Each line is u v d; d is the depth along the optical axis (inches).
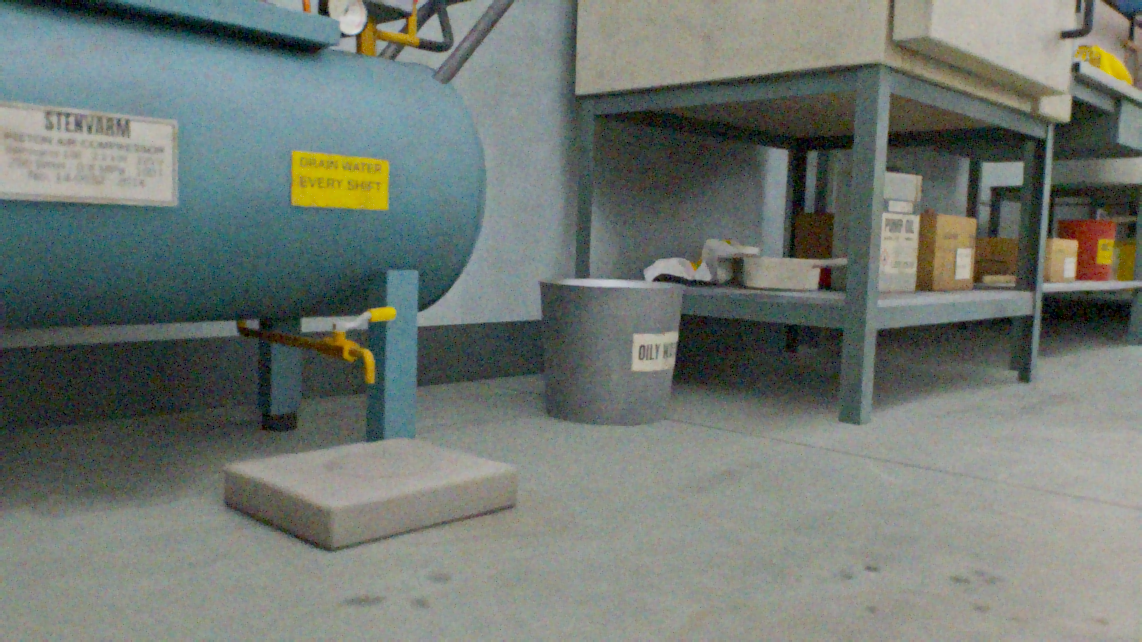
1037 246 87.91
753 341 107.60
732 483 47.01
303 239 43.43
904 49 63.08
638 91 75.78
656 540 37.61
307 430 56.33
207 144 39.26
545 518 40.10
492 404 67.14
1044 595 32.90
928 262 81.58
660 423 62.07
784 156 109.24
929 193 138.21
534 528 38.66
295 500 36.36
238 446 51.60
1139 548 38.58
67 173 35.39
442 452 43.85
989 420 67.12
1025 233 95.08
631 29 75.24
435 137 48.11
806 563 35.44
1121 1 168.42
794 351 105.72
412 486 37.74
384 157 45.59
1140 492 47.83
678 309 62.48
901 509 43.27
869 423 64.47
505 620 29.26
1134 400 78.78
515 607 30.31
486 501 40.20
